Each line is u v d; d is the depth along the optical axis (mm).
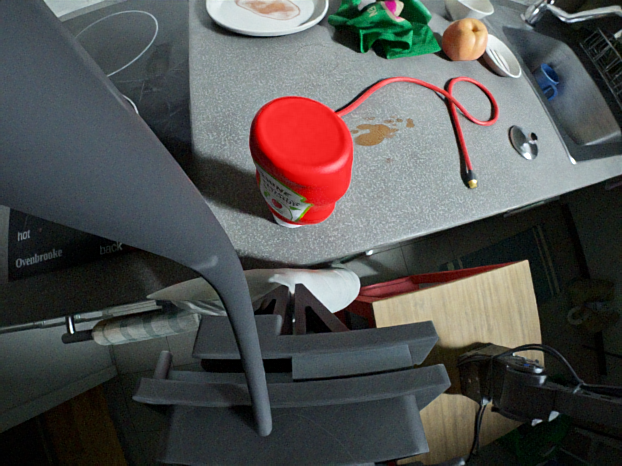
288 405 66
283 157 133
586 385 234
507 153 354
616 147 431
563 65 560
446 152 334
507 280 504
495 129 363
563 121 621
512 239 1359
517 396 286
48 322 670
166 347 1012
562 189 359
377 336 83
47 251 231
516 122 377
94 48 304
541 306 1291
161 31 323
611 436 812
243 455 56
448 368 444
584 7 496
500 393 344
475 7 409
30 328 407
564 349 1245
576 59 516
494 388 360
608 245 1183
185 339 1033
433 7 433
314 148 138
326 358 80
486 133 357
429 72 371
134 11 331
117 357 963
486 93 378
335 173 139
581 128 572
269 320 89
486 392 370
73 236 240
